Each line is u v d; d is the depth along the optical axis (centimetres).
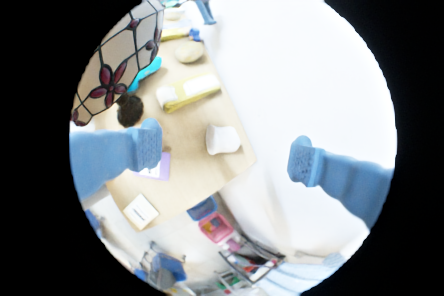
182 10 25.9
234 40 25.6
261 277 34.9
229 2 14.0
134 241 36.2
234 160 34.0
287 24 11.6
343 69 8.6
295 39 13.4
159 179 20.2
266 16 13.1
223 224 104.6
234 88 36.3
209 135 26.2
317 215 24.5
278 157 33.2
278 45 17.6
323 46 9.3
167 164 22.2
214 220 100.9
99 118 10.4
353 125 11.5
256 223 70.0
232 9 16.5
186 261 62.9
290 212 36.3
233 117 36.8
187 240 78.3
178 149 25.1
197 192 25.6
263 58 22.8
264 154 37.8
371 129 6.7
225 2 14.5
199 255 76.8
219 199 114.1
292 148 7.8
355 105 9.6
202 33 33.5
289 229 40.2
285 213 39.2
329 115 16.4
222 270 79.9
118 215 38.7
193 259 69.6
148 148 5.4
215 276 67.5
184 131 26.7
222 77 38.4
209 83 29.9
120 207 11.3
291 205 34.8
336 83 11.9
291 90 21.8
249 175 50.5
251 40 21.8
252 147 41.5
